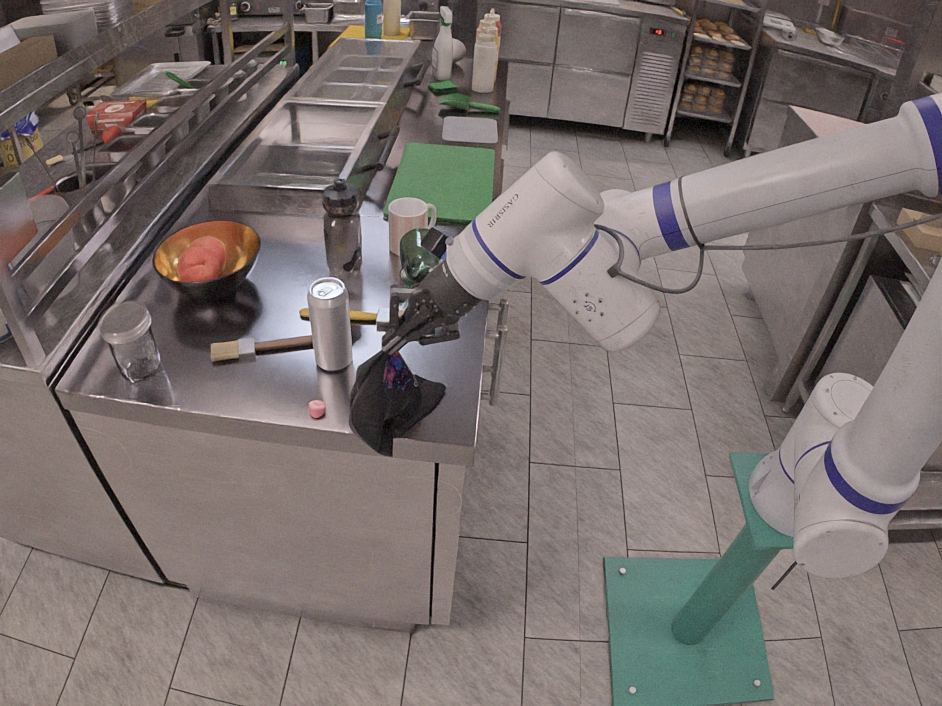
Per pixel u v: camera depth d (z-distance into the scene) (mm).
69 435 1079
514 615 1623
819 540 834
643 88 3688
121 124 1688
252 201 1426
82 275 1171
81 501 1249
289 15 2020
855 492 781
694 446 2105
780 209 752
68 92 4147
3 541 1599
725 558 1326
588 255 757
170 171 1515
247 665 1451
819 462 878
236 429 999
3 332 995
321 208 1427
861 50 3516
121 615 1499
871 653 1501
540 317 2577
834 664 1486
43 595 1496
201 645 1474
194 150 1609
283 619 1563
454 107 2001
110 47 1032
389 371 940
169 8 1216
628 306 776
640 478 1994
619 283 771
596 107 3801
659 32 3436
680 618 1536
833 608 1625
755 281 2598
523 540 1804
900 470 733
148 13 1136
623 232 832
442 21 2071
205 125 1553
